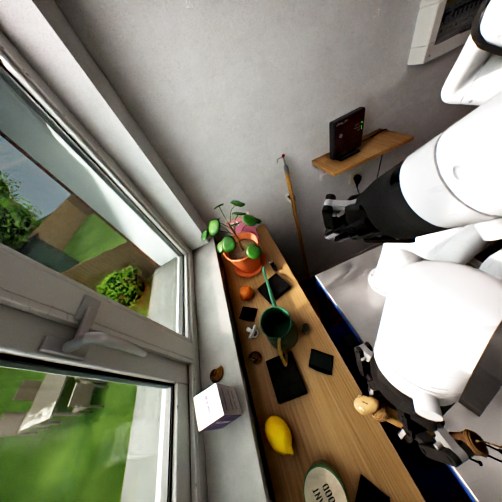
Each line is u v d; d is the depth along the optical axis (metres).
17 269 0.260
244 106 0.765
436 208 0.137
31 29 0.424
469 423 0.408
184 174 0.879
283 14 0.624
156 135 0.752
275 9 0.612
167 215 0.813
